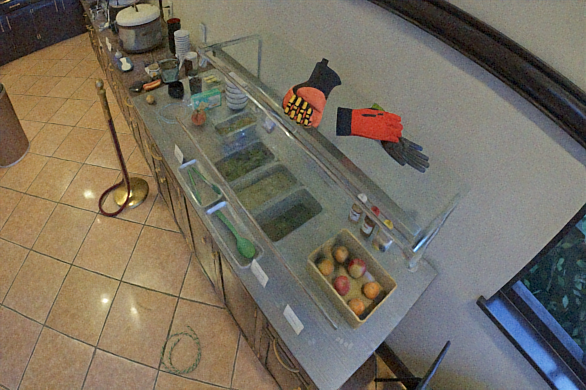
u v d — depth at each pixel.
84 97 3.139
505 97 0.736
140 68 2.069
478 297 1.050
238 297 1.387
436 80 0.907
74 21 4.053
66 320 1.642
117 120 2.918
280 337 0.985
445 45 0.831
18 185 2.238
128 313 1.758
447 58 0.844
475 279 1.039
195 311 1.841
